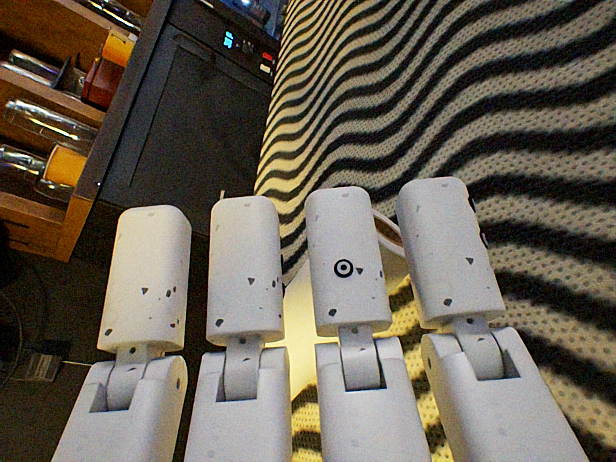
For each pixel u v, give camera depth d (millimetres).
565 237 83
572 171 87
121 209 907
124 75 970
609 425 67
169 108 1049
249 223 74
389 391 56
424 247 70
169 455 61
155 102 1023
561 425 50
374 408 54
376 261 69
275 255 73
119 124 909
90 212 942
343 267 68
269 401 57
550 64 100
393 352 62
